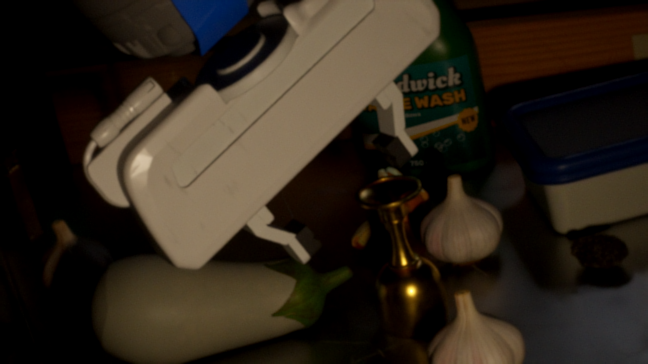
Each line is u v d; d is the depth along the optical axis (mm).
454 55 1102
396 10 772
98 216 1229
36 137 1255
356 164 1212
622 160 986
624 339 878
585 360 867
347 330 963
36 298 1108
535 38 1174
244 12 715
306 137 761
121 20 693
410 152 803
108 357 998
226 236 752
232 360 959
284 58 734
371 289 1008
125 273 934
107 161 728
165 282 929
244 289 942
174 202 734
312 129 762
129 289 925
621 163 987
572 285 952
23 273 1155
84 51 1395
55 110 1330
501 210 1076
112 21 697
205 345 940
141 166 723
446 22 1100
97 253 1075
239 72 737
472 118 1124
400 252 929
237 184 748
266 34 755
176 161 733
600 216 1010
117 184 733
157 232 734
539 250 1007
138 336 924
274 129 752
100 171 728
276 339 972
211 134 739
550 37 1170
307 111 759
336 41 762
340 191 1169
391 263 935
